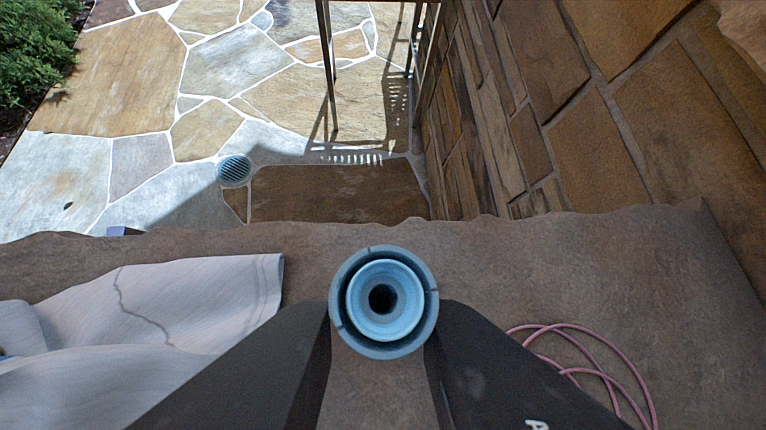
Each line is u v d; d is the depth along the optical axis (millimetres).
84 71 1415
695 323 215
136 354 137
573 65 408
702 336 212
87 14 1564
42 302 185
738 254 240
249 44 1573
